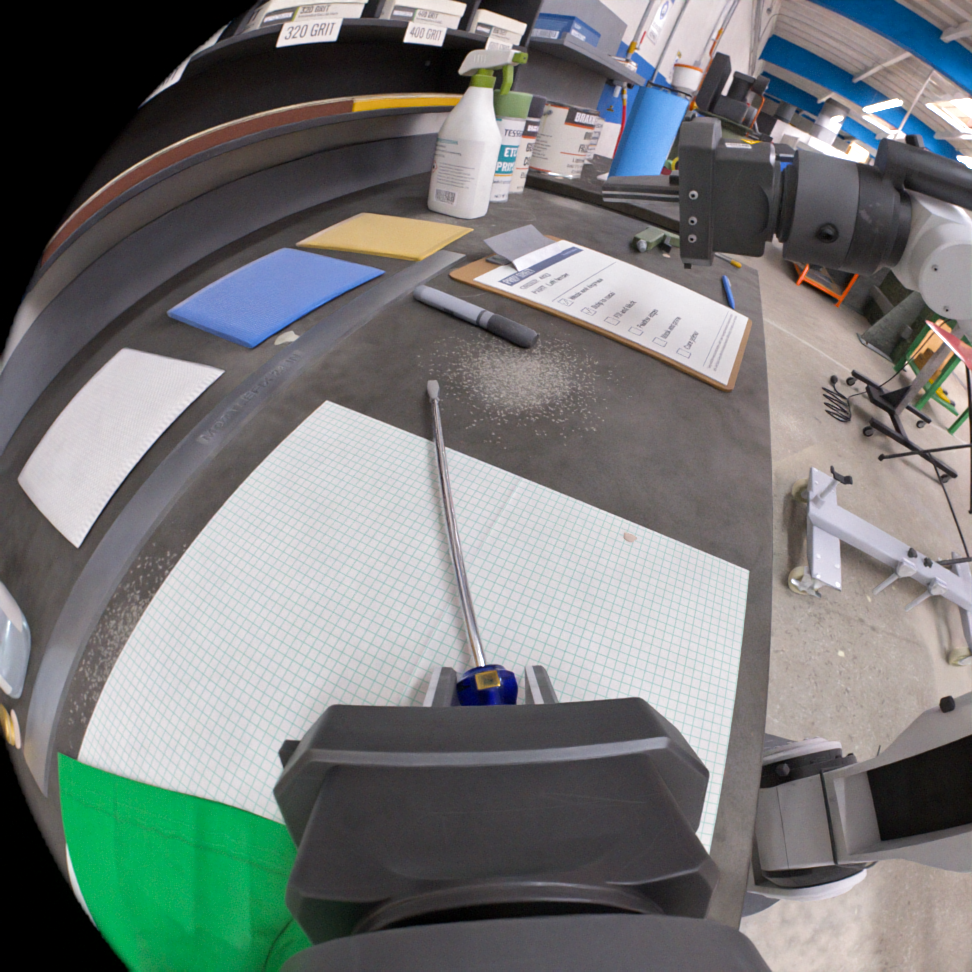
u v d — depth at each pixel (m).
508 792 0.084
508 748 0.097
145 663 0.121
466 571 0.214
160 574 0.146
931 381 3.353
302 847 0.056
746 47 3.696
